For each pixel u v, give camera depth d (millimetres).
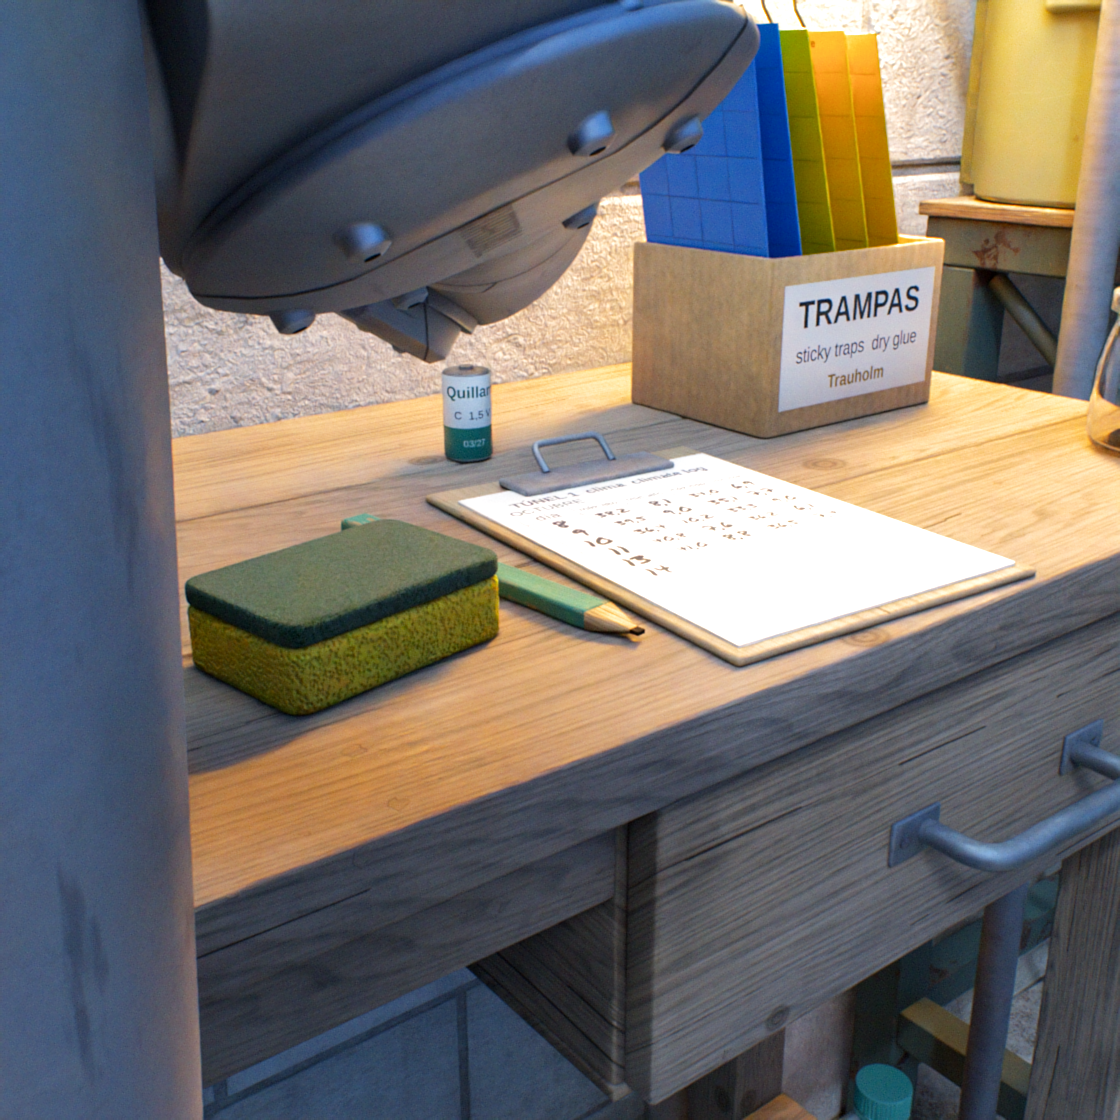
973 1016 1140
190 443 731
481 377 677
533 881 432
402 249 133
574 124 122
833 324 739
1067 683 581
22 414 76
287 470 679
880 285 755
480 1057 1053
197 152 111
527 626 482
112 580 86
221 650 431
